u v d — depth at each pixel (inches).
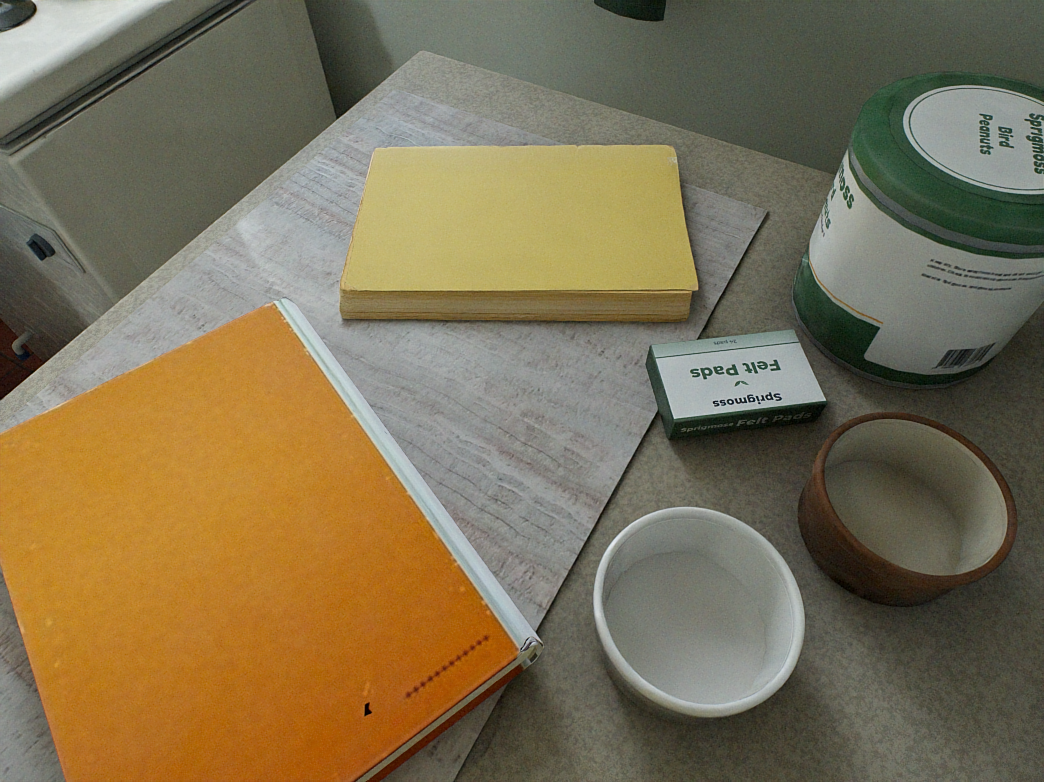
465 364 17.03
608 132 22.48
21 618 12.41
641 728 12.40
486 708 12.54
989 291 13.69
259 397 15.10
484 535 14.45
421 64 24.98
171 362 15.70
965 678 12.79
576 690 12.78
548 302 17.61
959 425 15.91
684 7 34.05
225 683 11.72
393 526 13.31
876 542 14.06
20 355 53.69
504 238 18.66
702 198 20.40
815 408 15.47
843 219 14.95
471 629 12.17
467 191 19.80
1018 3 27.45
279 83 41.65
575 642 13.28
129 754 11.13
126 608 12.49
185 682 11.74
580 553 14.30
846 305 15.74
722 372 15.81
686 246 18.37
